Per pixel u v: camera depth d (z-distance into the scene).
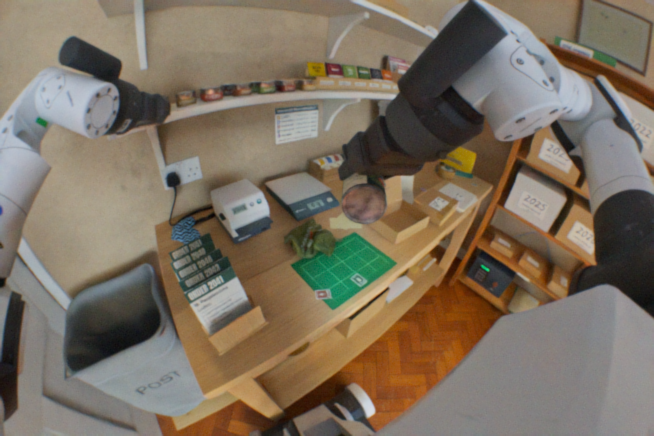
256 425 0.860
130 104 0.217
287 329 0.459
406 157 0.265
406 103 0.196
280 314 0.487
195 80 0.555
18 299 0.076
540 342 0.062
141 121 0.272
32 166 0.093
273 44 0.646
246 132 0.779
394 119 0.217
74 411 0.277
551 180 1.081
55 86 0.097
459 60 0.117
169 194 0.686
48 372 0.264
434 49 0.123
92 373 0.324
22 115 0.079
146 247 0.699
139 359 0.431
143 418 0.630
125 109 0.209
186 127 0.618
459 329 1.388
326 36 0.746
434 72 0.134
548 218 0.991
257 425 0.860
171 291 0.489
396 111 0.212
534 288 1.448
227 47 0.557
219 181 0.805
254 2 0.478
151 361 0.492
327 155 1.110
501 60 0.111
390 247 0.695
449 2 1.012
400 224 0.791
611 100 0.133
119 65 0.172
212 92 0.447
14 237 0.081
